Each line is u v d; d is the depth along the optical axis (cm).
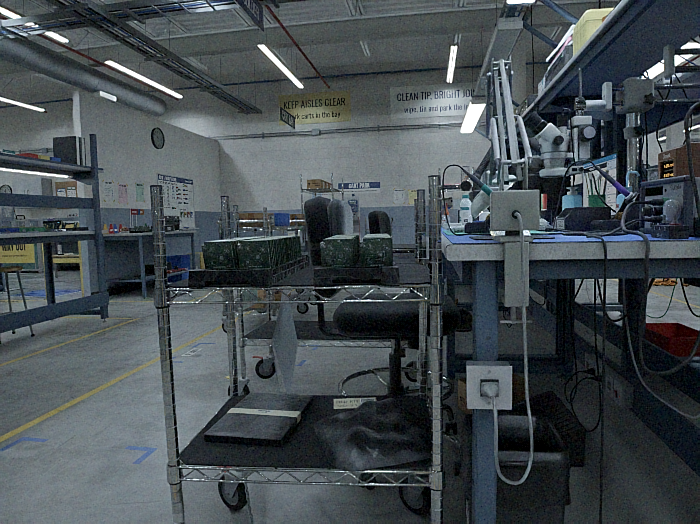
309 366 310.8
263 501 158.3
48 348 369.0
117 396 260.8
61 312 410.2
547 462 104.2
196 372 302.7
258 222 390.2
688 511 142.9
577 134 163.8
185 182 868.3
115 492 164.1
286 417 125.8
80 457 190.0
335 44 957.4
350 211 188.8
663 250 85.7
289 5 788.3
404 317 164.4
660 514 142.5
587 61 175.5
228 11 804.4
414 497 147.5
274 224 434.1
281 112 785.9
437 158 945.7
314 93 970.8
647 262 83.5
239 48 754.4
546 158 165.9
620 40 163.5
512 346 345.4
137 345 375.1
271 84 984.1
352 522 145.9
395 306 178.5
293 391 264.7
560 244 88.4
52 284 483.6
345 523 145.5
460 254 91.4
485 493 97.0
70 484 169.2
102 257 468.1
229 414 128.6
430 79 935.0
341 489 164.9
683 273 88.1
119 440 205.7
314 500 158.5
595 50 166.5
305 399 138.9
